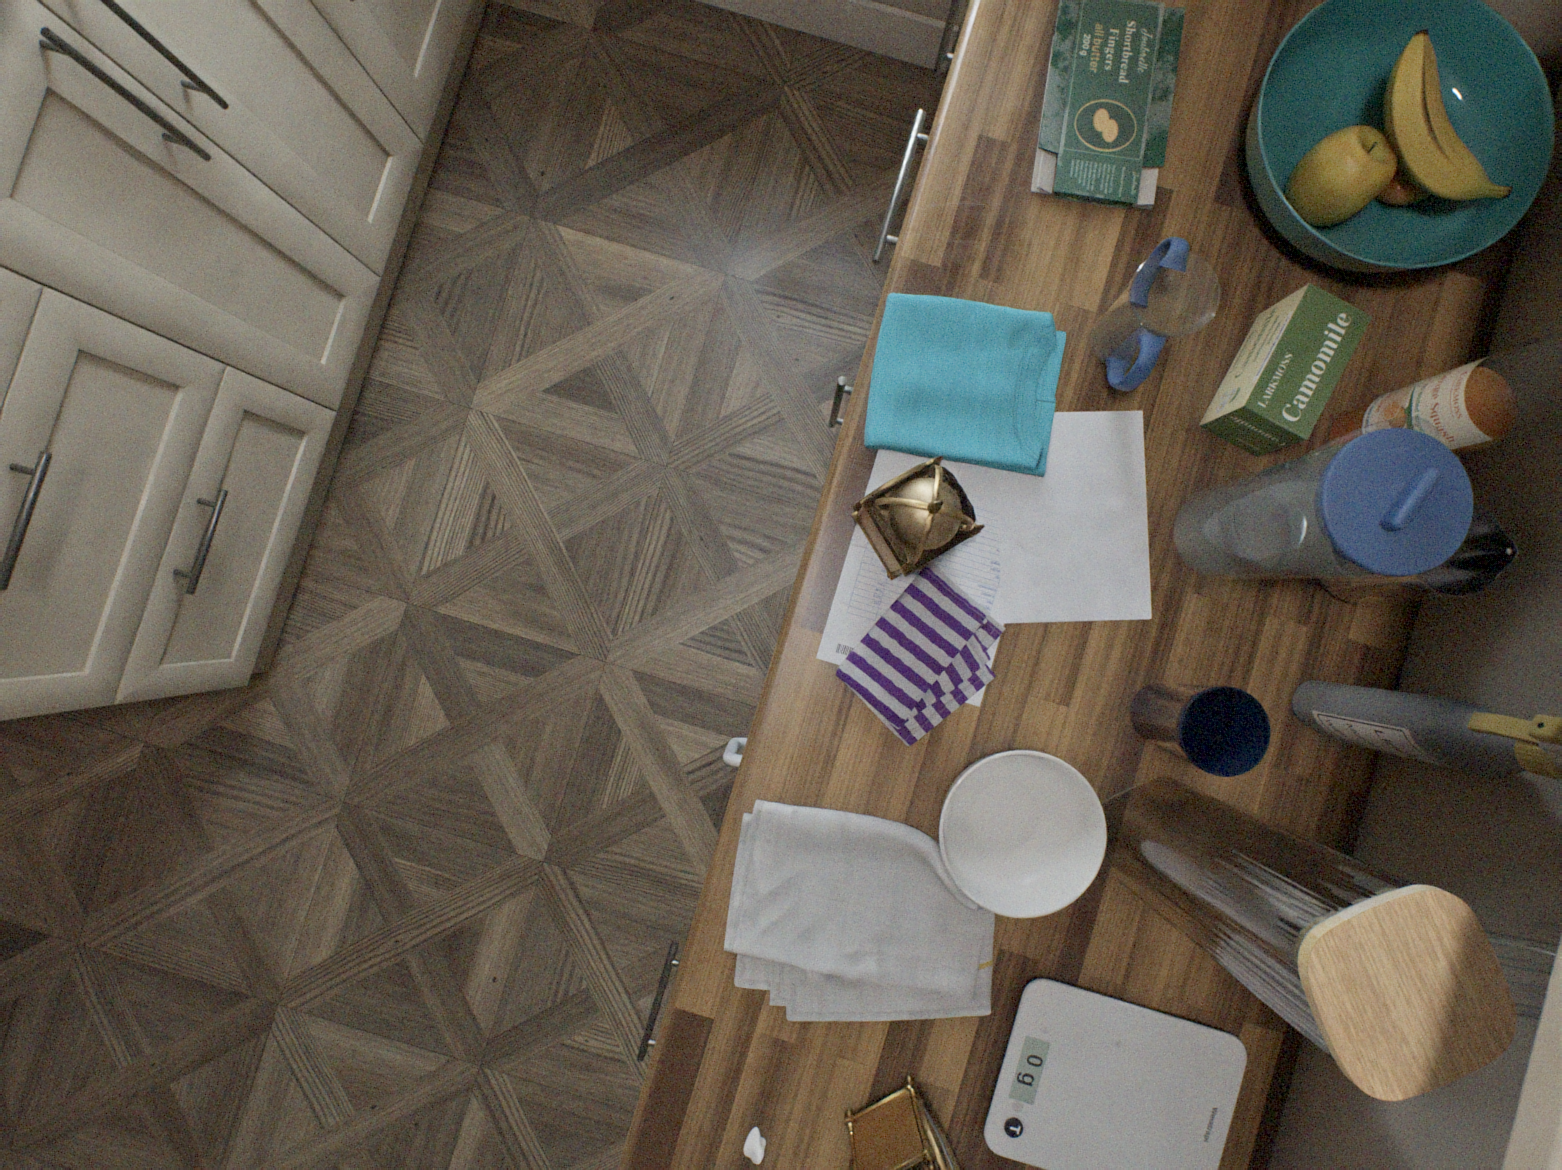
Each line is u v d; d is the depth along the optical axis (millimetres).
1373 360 703
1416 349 704
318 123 1220
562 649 1588
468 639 1588
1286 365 631
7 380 879
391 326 1613
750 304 1616
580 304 1616
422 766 1578
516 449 1603
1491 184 635
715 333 1614
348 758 1578
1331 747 690
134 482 1087
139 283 1000
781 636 696
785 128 1631
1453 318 705
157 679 1225
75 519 1017
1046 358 698
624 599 1592
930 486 559
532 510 1599
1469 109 682
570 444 1604
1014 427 691
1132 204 706
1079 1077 660
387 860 1570
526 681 1585
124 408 1038
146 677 1202
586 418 1606
